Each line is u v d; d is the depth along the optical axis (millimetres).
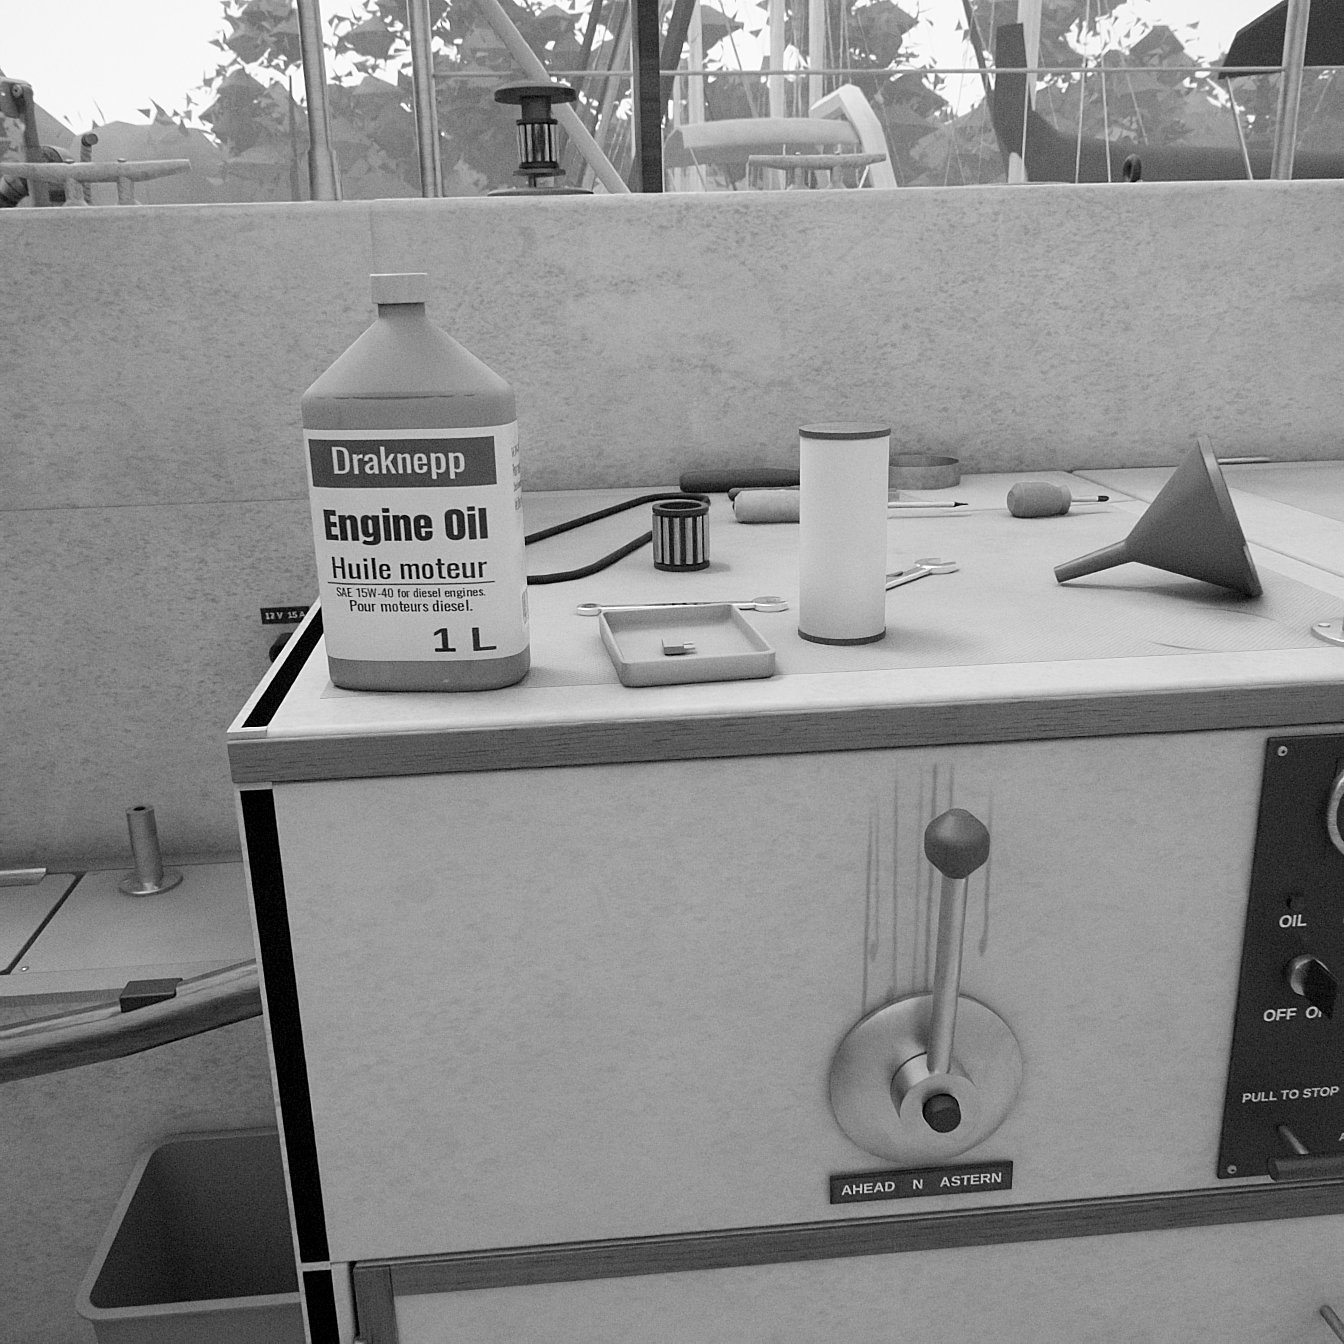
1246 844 765
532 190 1382
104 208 1312
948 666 769
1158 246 1410
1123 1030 794
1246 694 732
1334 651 778
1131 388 1453
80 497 1386
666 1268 811
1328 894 775
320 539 729
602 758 709
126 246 1319
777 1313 833
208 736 1472
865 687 735
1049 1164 818
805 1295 830
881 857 746
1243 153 7125
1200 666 757
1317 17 6649
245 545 1414
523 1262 800
